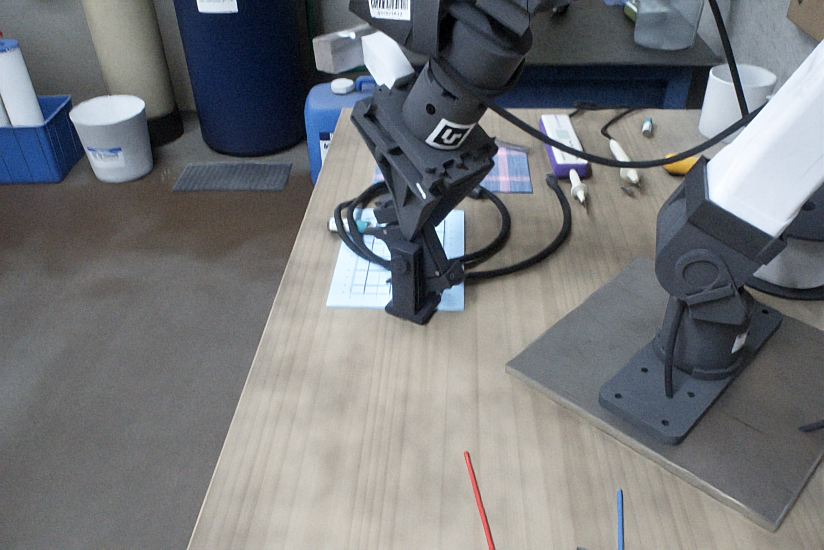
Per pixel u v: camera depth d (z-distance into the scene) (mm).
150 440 1667
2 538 1463
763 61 1037
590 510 491
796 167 458
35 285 2179
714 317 520
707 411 547
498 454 532
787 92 452
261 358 624
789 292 678
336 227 760
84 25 3056
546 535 476
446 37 484
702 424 539
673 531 476
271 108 2752
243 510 497
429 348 630
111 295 2130
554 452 533
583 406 557
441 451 536
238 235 2387
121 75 2768
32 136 2594
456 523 485
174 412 1738
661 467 519
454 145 550
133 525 1481
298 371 609
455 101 506
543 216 807
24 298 2127
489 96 492
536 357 603
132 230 2427
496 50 467
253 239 2365
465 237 775
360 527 484
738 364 565
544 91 1264
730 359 558
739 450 518
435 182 544
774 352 602
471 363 613
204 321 2021
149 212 2523
